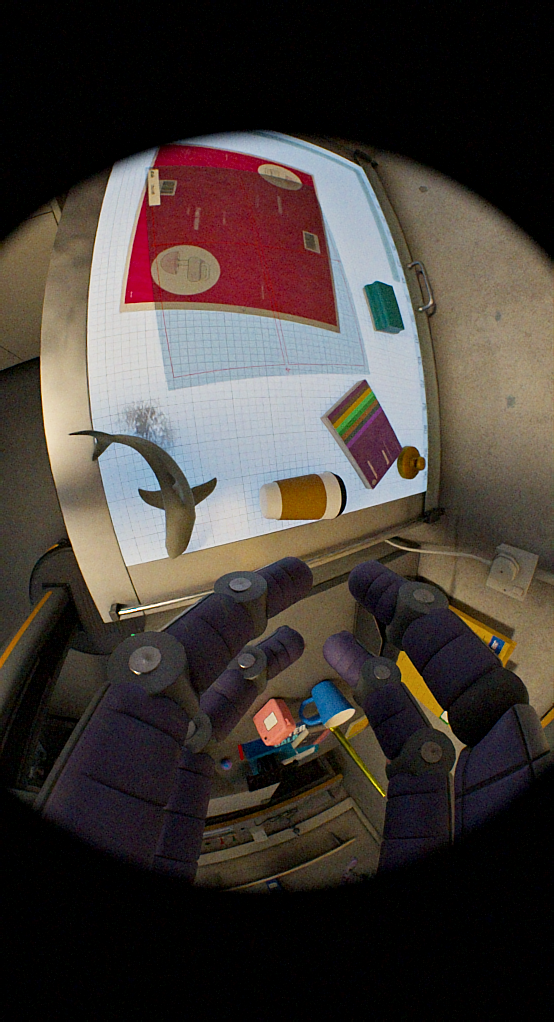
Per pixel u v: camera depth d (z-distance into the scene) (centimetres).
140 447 22.2
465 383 36.8
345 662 9.5
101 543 24.9
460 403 39.5
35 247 18.0
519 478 31.0
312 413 31.7
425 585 7.5
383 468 36.8
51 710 100.0
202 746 5.6
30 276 25.0
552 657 22.9
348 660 9.5
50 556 71.0
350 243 26.5
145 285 19.2
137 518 26.2
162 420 24.8
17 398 68.4
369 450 34.8
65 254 13.1
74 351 18.5
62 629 64.3
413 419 40.1
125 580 26.9
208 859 65.9
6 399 65.6
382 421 34.7
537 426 25.3
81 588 78.4
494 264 18.6
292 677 49.3
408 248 30.9
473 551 43.5
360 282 29.3
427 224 24.2
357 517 39.2
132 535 26.3
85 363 19.5
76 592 77.7
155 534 27.4
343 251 26.6
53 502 87.6
